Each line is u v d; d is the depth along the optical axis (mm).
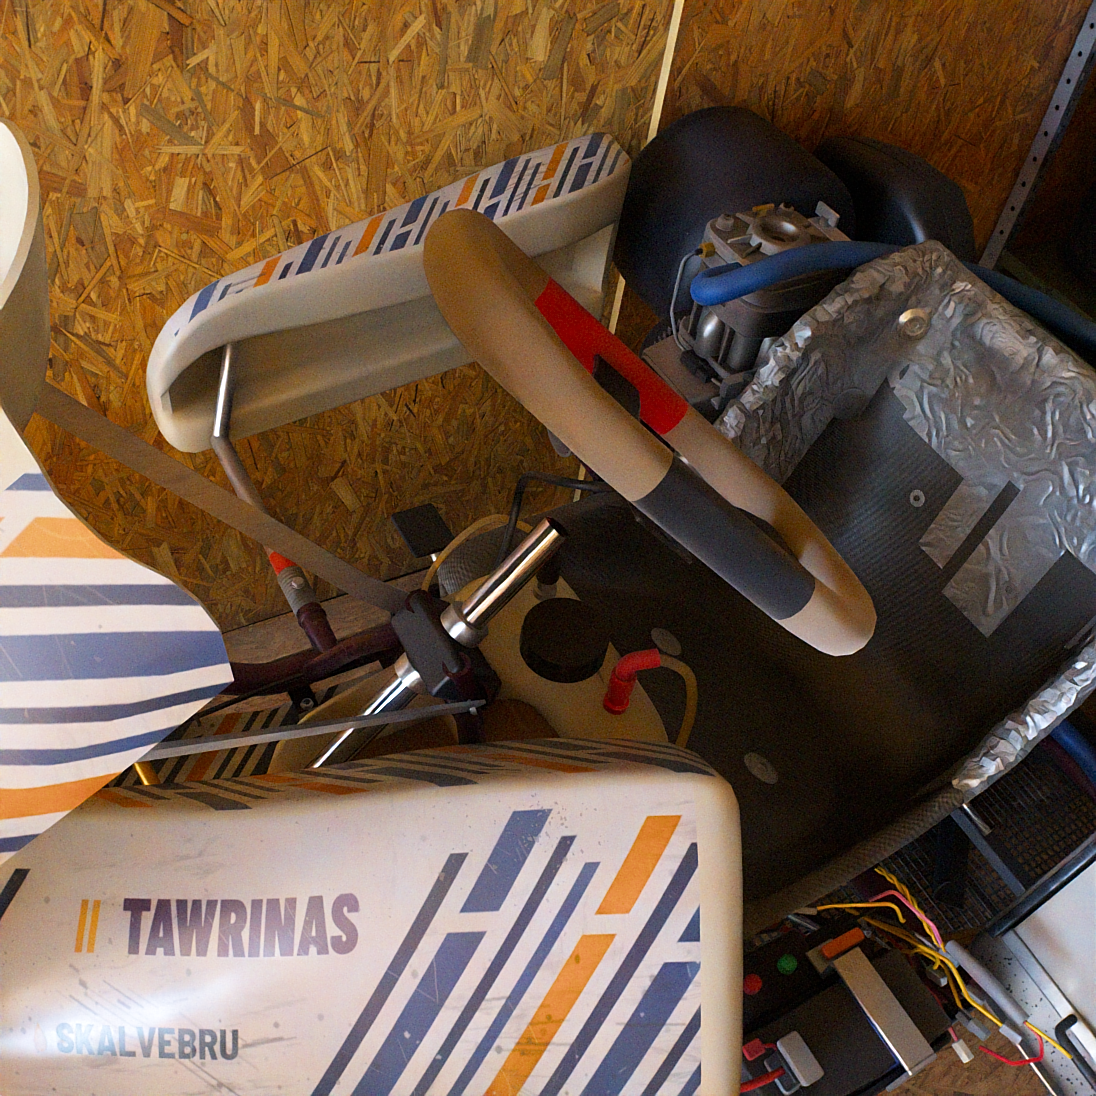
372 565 1762
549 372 456
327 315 1110
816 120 1513
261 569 1633
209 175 1141
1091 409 838
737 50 1352
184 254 1194
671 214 1298
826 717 1039
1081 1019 726
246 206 1190
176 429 1116
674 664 966
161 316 1236
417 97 1198
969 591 971
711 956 558
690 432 728
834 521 1076
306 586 1015
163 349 1047
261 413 1160
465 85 1217
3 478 320
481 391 1594
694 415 728
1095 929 722
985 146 1744
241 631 1704
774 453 1011
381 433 1552
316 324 1177
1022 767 1579
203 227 1182
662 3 1265
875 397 1003
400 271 1117
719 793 557
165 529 1477
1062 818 1527
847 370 971
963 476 957
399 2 1105
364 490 1621
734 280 872
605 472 468
